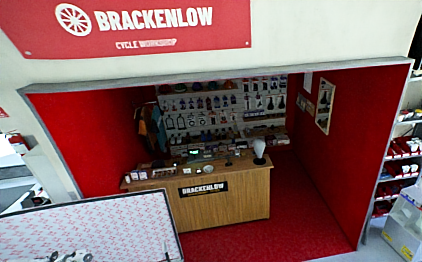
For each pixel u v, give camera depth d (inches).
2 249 80.75
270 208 156.01
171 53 70.38
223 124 189.08
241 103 183.03
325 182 154.99
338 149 133.38
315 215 150.13
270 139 193.77
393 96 88.82
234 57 74.72
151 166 128.97
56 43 64.66
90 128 92.82
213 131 190.59
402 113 111.44
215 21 68.27
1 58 65.94
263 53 75.65
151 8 64.14
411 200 116.64
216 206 135.31
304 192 167.47
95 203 78.50
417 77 100.54
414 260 120.96
